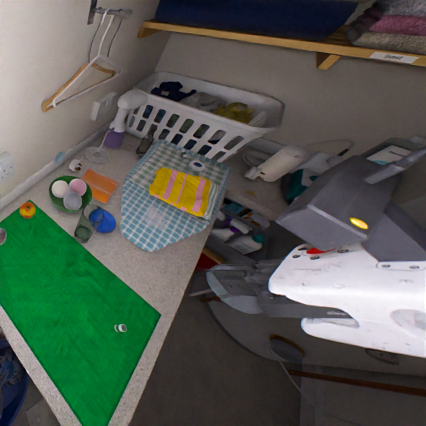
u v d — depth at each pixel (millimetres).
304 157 726
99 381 411
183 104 770
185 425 912
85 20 496
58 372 421
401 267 132
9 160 548
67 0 423
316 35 477
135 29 699
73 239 632
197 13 591
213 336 1136
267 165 789
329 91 731
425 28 382
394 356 617
